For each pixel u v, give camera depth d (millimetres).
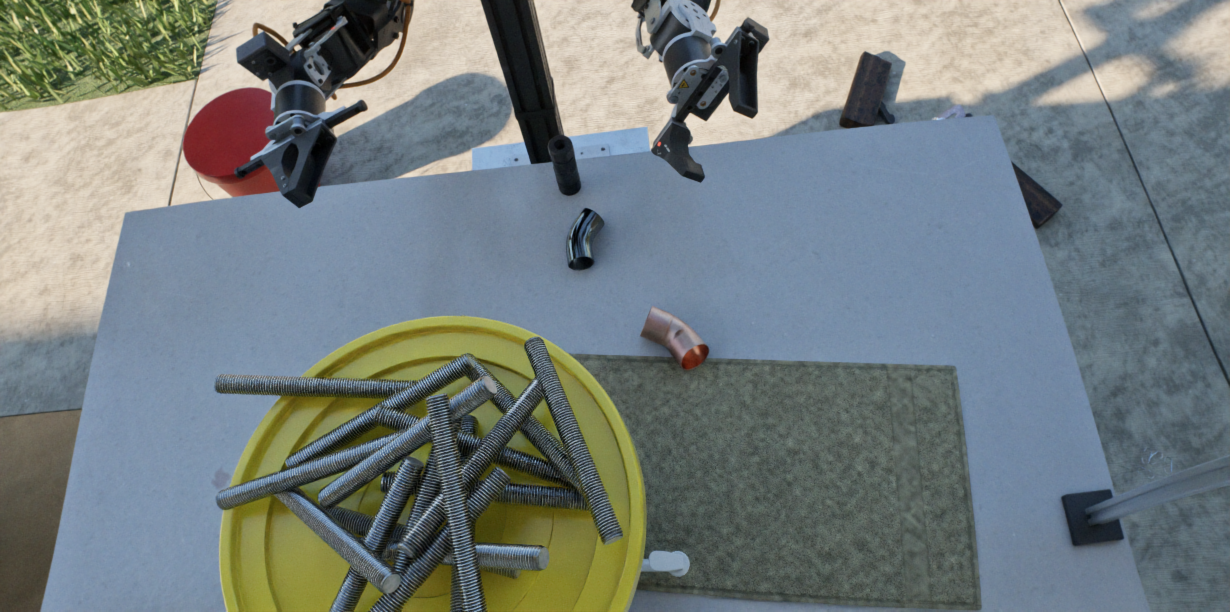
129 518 975
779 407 946
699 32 822
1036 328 959
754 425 940
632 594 518
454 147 2124
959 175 1060
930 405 929
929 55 2093
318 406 598
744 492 908
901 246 1024
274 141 843
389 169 2115
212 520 964
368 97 2230
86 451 1021
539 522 548
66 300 2052
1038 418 913
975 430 915
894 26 2147
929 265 1009
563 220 1095
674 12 838
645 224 1078
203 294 1104
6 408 1932
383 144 2153
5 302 2073
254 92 1899
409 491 509
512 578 525
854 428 927
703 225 1068
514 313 1041
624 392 974
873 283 1006
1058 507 868
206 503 974
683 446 938
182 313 1095
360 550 489
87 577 948
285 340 1059
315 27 905
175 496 982
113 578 944
